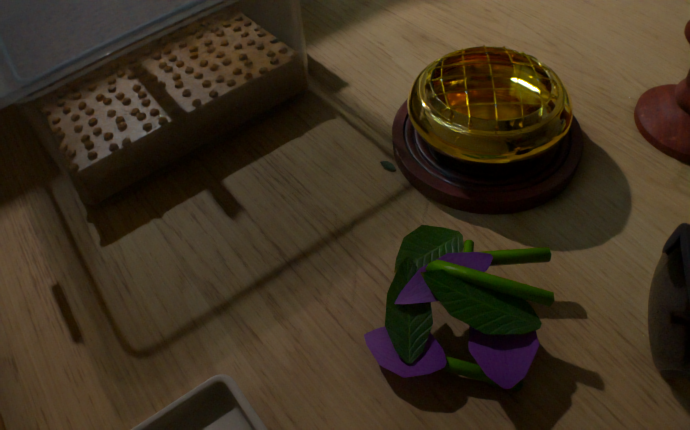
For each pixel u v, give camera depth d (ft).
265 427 0.780
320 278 1.019
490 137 0.992
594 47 1.380
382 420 0.837
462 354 0.892
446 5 1.574
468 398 0.843
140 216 1.169
